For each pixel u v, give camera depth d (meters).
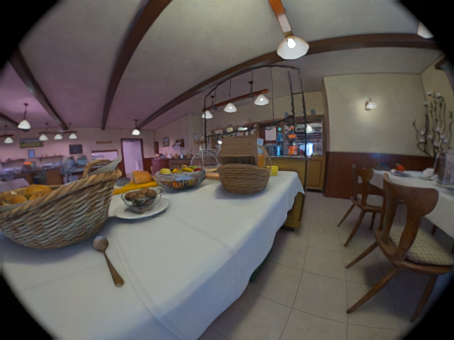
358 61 1.075
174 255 0.170
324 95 2.110
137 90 2.164
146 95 2.476
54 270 0.071
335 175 1.999
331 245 0.889
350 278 0.505
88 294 0.067
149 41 0.993
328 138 2.181
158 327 0.075
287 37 0.720
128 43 0.843
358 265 0.581
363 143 1.617
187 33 0.991
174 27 0.863
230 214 0.322
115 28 0.625
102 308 0.059
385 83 1.097
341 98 1.683
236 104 3.584
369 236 0.840
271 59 1.414
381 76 1.098
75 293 0.059
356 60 1.073
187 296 0.114
